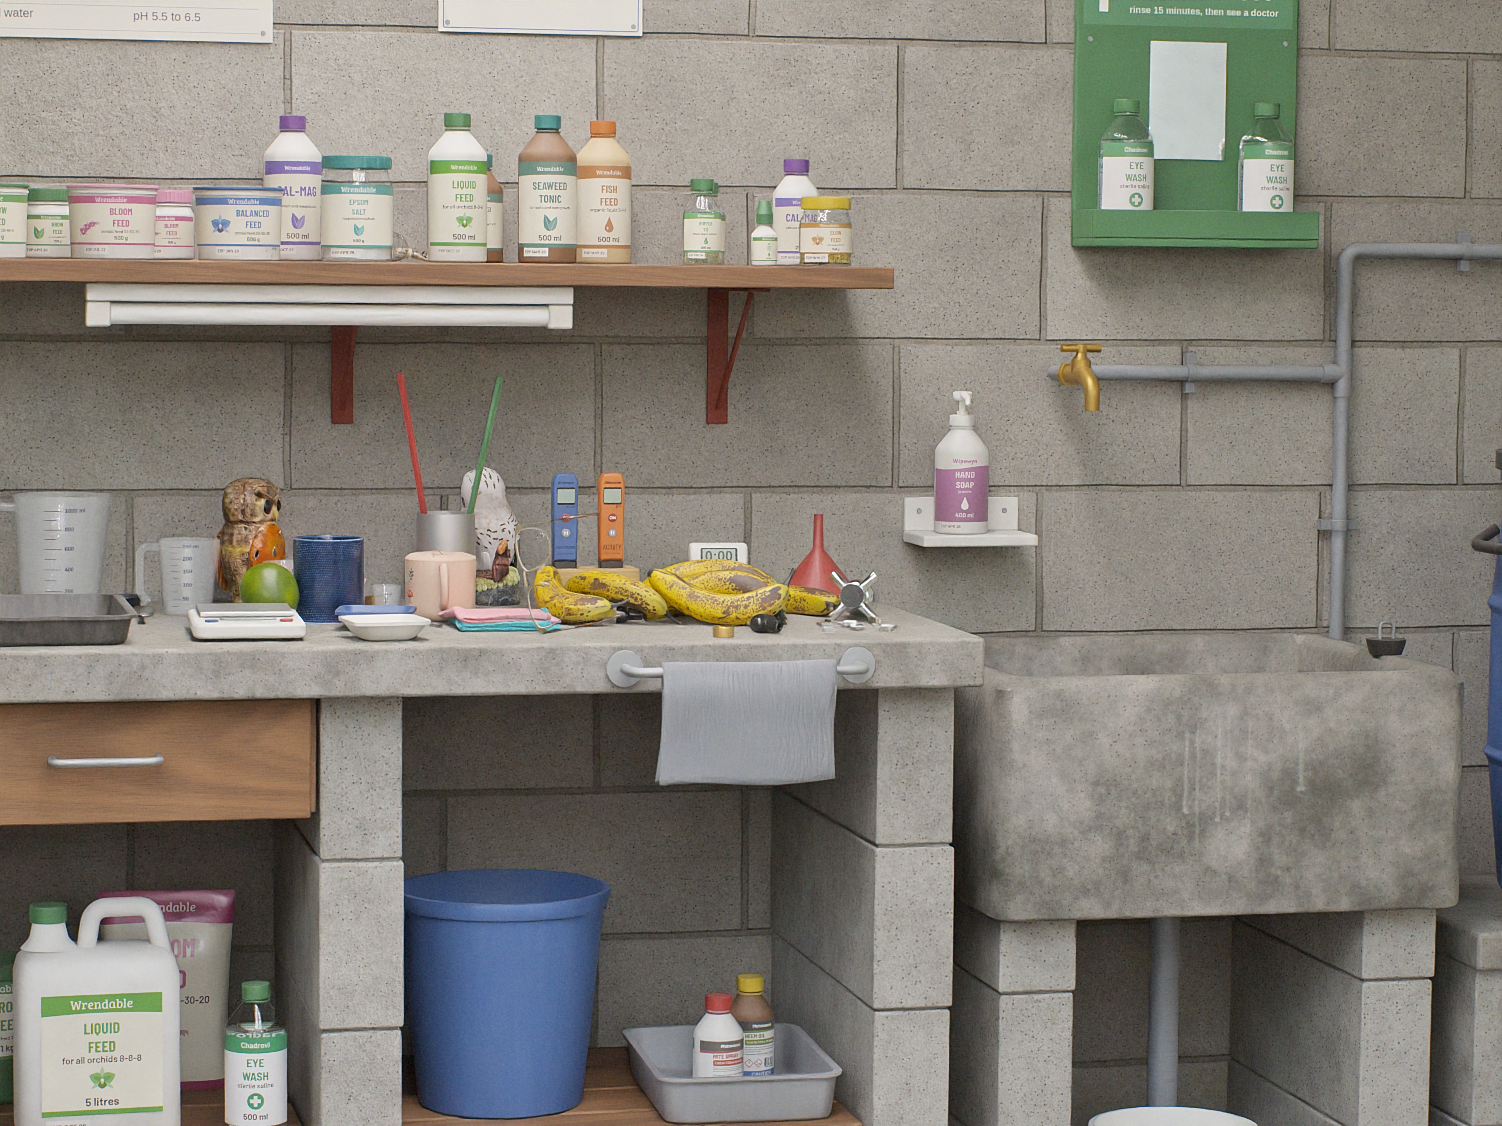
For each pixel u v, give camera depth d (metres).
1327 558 5.095
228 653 4.162
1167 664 5.003
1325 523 5.067
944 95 4.917
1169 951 4.780
